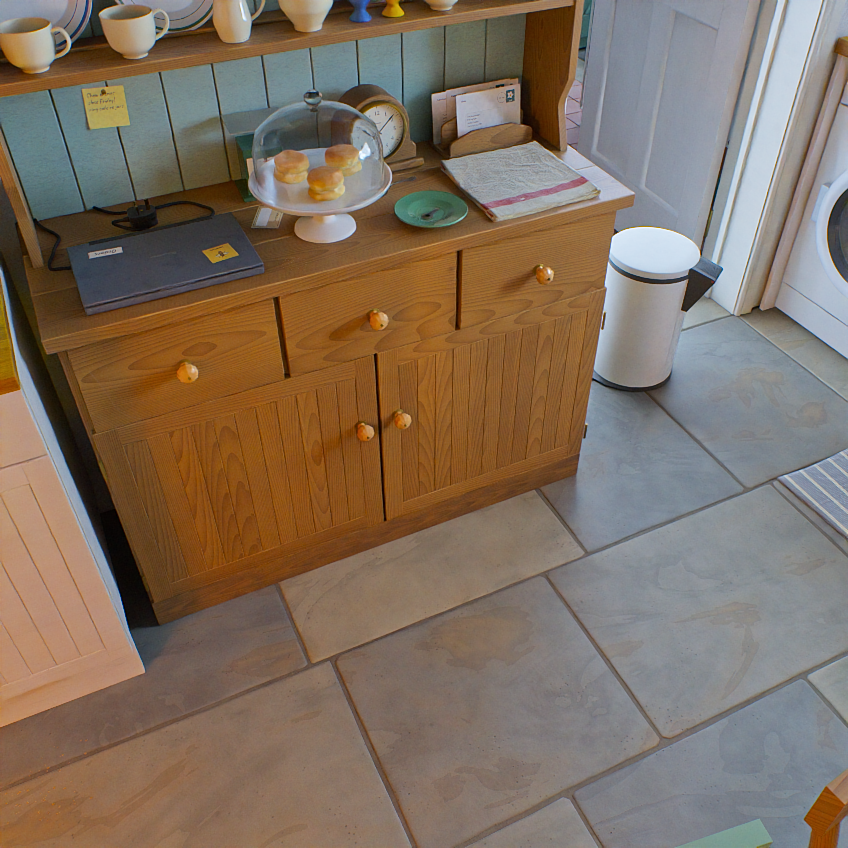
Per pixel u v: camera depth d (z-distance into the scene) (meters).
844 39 2.335
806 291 2.800
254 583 2.068
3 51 1.384
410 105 1.912
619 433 2.501
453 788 1.723
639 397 2.621
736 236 2.811
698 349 2.799
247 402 1.702
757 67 2.524
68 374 1.513
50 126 1.617
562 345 2.004
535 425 2.147
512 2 1.685
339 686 1.895
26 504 1.434
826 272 2.645
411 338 1.785
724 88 2.598
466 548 2.184
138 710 1.855
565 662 1.936
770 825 1.664
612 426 2.524
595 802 1.700
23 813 1.692
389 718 1.837
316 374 1.734
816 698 1.865
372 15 1.630
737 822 1.669
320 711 1.850
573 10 1.741
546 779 1.735
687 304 2.453
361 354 1.753
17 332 1.505
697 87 2.730
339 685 1.897
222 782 1.735
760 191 2.657
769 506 2.284
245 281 1.546
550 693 1.878
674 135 2.899
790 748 1.780
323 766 1.759
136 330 1.478
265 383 1.692
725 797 1.705
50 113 1.604
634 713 1.842
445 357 1.863
